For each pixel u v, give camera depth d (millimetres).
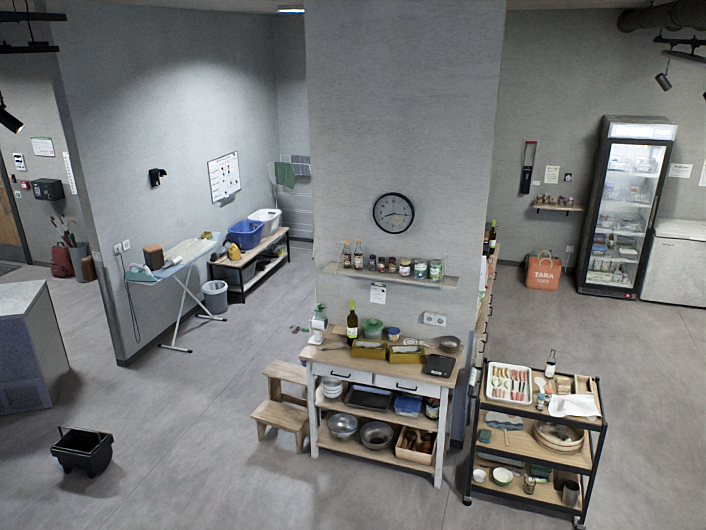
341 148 3151
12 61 5686
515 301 5845
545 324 5376
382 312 3518
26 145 6096
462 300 3296
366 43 2867
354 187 3225
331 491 3418
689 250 5430
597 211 5533
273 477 3530
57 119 5804
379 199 3164
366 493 3401
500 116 6079
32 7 4578
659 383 4454
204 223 5616
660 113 5566
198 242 5162
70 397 4331
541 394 2896
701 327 5301
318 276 3566
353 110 3037
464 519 3214
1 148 6237
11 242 6838
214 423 4028
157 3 4128
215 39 5404
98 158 4113
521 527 3159
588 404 2967
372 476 3533
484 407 2969
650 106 5569
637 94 5563
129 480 3514
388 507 3299
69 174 6049
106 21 4025
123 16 4182
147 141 4620
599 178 5420
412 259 3293
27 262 6869
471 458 3139
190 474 3559
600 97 5683
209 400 4284
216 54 5452
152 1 3899
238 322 5454
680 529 3139
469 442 3822
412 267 3315
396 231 3230
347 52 2918
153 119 4660
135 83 4397
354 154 3140
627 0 4168
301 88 6697
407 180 3100
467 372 3492
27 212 6523
